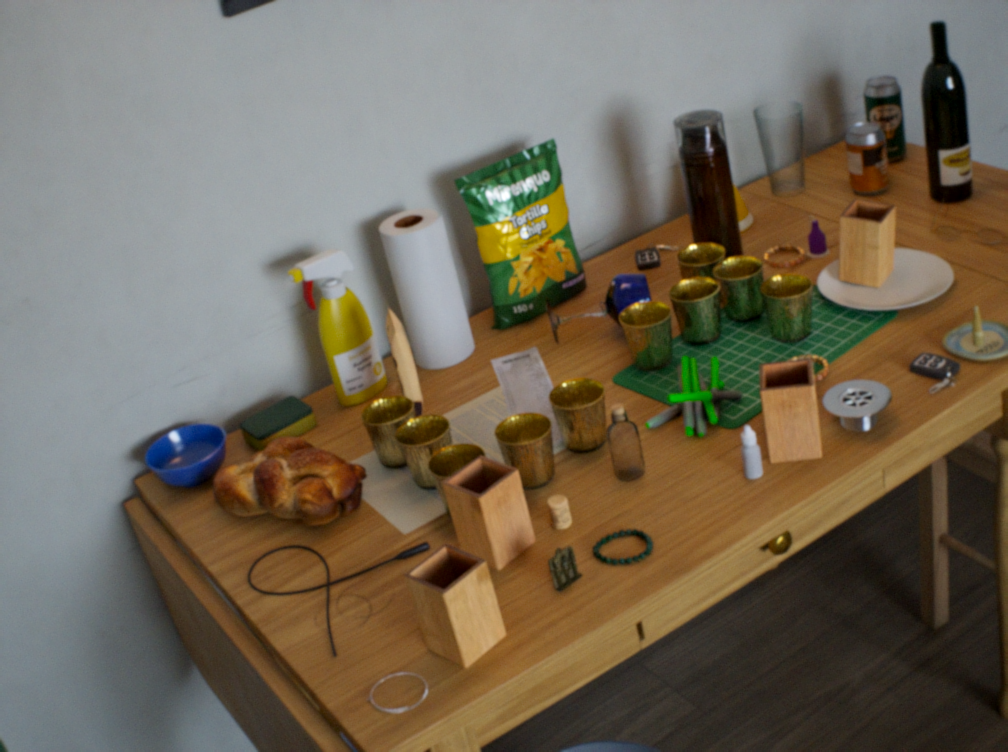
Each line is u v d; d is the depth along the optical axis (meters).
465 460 1.780
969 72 2.731
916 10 2.595
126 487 2.038
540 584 1.619
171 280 1.974
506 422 1.803
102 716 2.137
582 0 2.191
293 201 2.038
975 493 2.769
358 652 1.578
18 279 1.851
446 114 2.128
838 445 1.733
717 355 1.978
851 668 2.423
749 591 2.665
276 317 2.084
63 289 1.891
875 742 2.259
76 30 1.784
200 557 1.808
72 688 2.093
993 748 2.185
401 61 2.057
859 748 2.256
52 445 1.954
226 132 1.947
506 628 1.563
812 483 1.677
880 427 1.747
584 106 2.259
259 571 1.755
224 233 1.995
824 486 1.666
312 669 1.567
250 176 1.989
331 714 1.501
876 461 1.701
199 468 1.925
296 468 1.830
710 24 2.342
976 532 2.664
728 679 2.469
